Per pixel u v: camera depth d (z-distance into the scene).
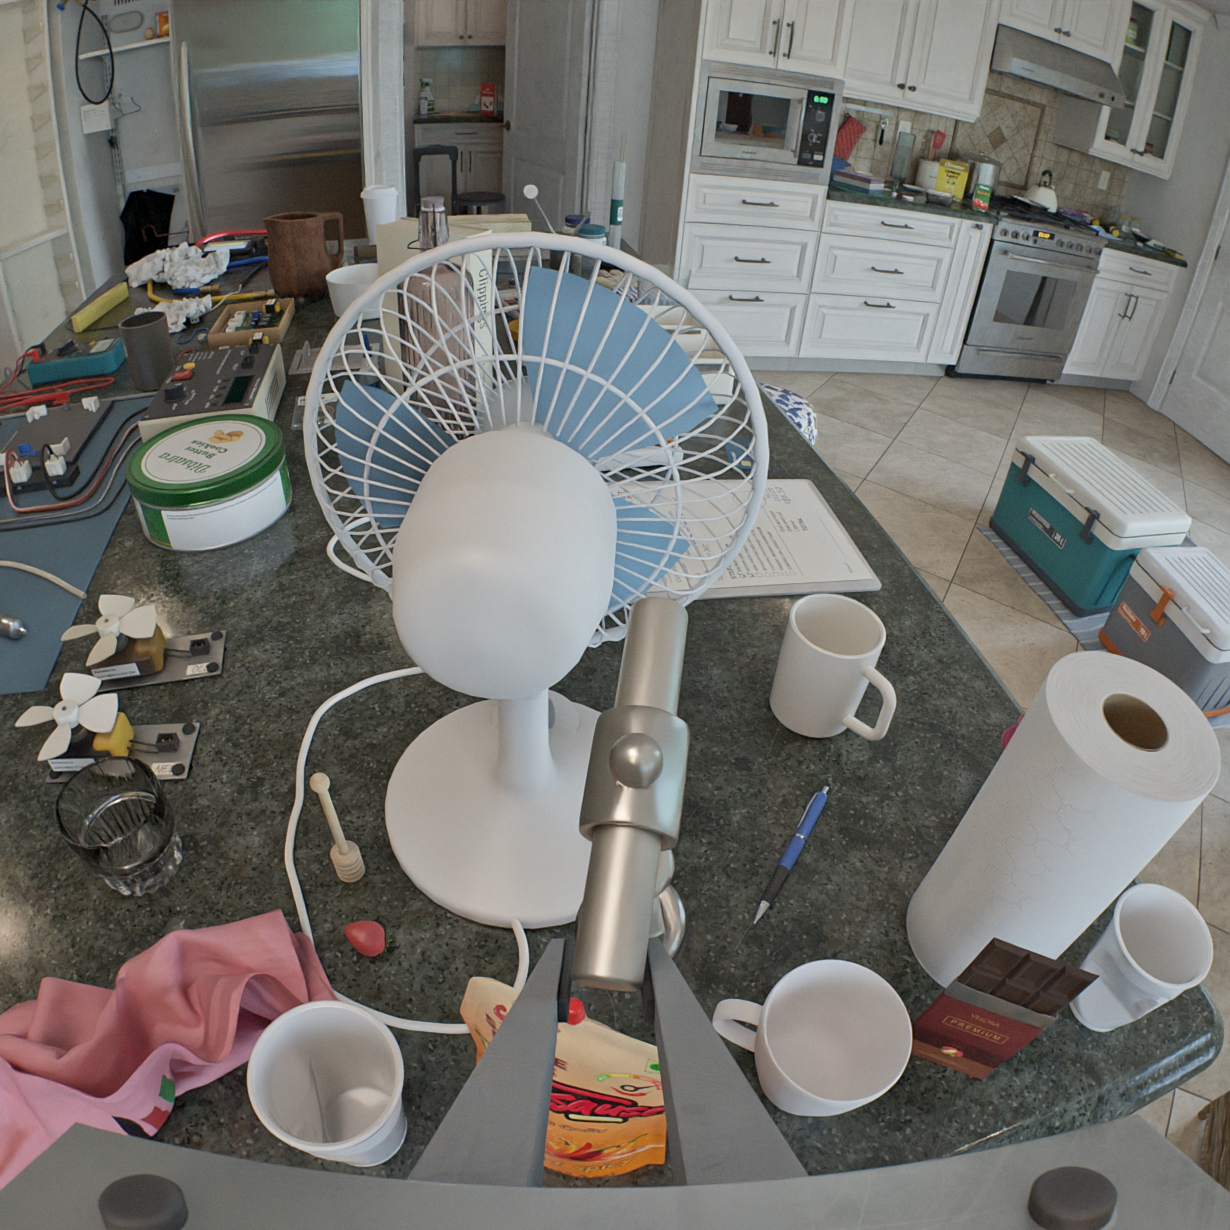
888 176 3.623
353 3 2.124
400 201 3.245
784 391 2.265
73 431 0.974
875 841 0.578
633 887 0.145
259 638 0.700
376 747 0.615
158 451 0.808
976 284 3.482
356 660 0.688
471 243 0.354
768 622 0.770
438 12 4.391
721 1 2.440
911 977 0.491
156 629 0.648
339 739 0.618
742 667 0.718
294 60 2.205
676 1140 0.090
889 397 3.572
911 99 3.059
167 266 1.525
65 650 0.663
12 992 0.411
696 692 0.690
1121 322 3.779
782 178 2.979
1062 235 3.336
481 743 0.588
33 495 0.862
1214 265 3.375
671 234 3.153
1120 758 0.347
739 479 0.982
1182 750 0.353
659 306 1.272
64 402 1.017
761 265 3.229
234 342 1.243
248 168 2.415
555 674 0.340
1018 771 0.396
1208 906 1.518
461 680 0.341
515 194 4.028
